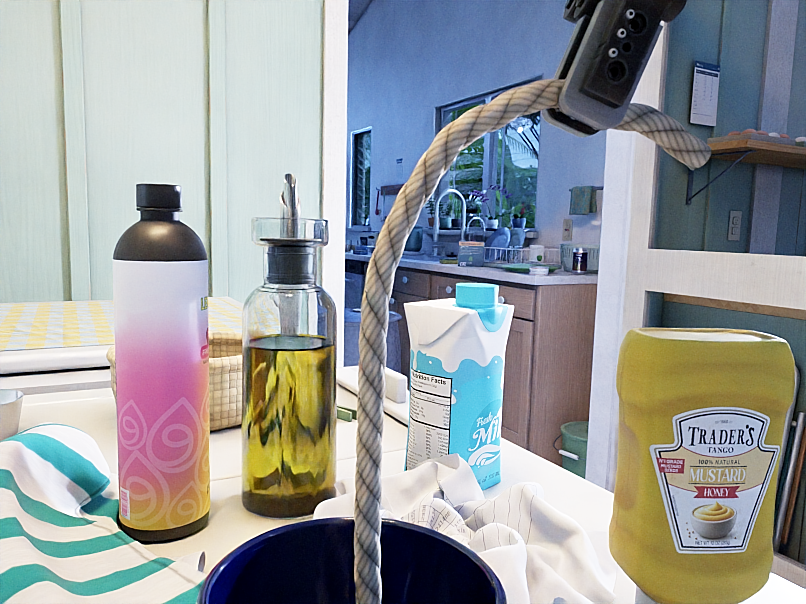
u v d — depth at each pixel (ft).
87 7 4.435
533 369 9.184
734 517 0.886
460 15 13.997
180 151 4.838
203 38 4.820
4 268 4.386
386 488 1.345
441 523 1.206
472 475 1.328
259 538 0.858
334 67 5.296
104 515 1.265
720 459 0.873
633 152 7.044
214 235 4.995
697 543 0.885
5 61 4.248
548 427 9.360
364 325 0.715
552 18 11.400
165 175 4.808
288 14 5.102
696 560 0.886
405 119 16.401
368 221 18.653
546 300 9.048
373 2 17.817
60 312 3.618
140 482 1.194
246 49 4.979
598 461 7.814
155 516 1.201
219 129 4.917
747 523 0.891
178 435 1.200
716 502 0.880
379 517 0.747
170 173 4.823
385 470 1.609
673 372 0.853
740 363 0.851
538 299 9.032
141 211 1.194
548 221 11.685
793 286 5.543
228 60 4.925
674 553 0.887
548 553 1.113
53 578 0.937
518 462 1.689
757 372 0.854
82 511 1.312
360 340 0.722
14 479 1.144
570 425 9.129
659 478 0.879
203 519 1.272
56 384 2.365
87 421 1.940
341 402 2.221
